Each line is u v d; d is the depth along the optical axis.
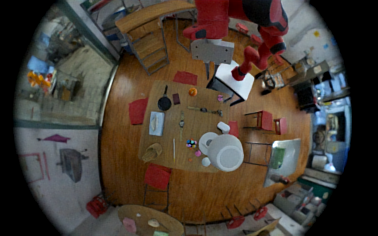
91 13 0.371
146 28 0.683
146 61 1.293
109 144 1.343
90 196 0.755
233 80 0.836
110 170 1.268
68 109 1.406
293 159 0.626
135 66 1.558
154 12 0.599
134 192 1.224
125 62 1.576
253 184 1.260
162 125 0.626
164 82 0.723
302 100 1.254
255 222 0.752
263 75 1.270
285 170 0.608
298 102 1.415
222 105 0.705
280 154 0.625
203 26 0.145
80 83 1.515
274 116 1.470
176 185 1.277
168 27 1.750
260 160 1.338
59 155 0.433
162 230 0.507
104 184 1.204
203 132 0.674
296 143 0.659
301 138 1.396
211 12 0.114
